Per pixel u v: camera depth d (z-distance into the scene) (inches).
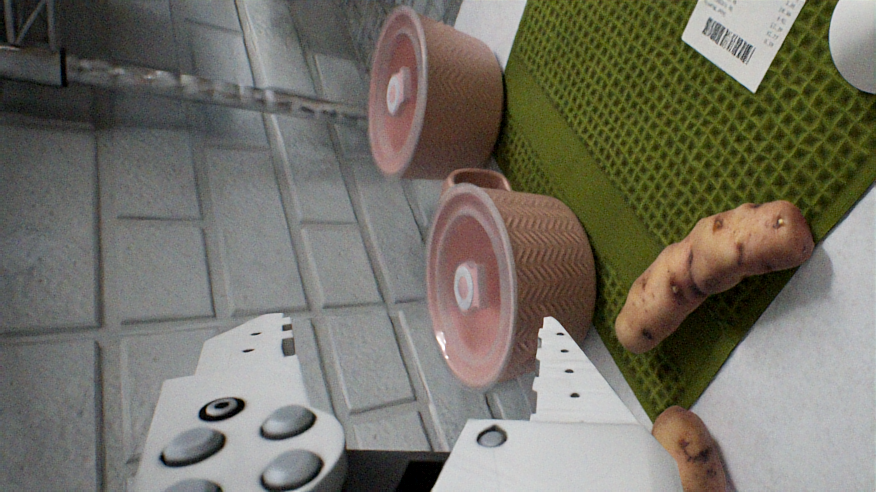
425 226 27.34
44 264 16.61
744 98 11.77
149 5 26.34
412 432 19.71
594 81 15.30
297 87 28.52
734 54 11.91
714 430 12.63
